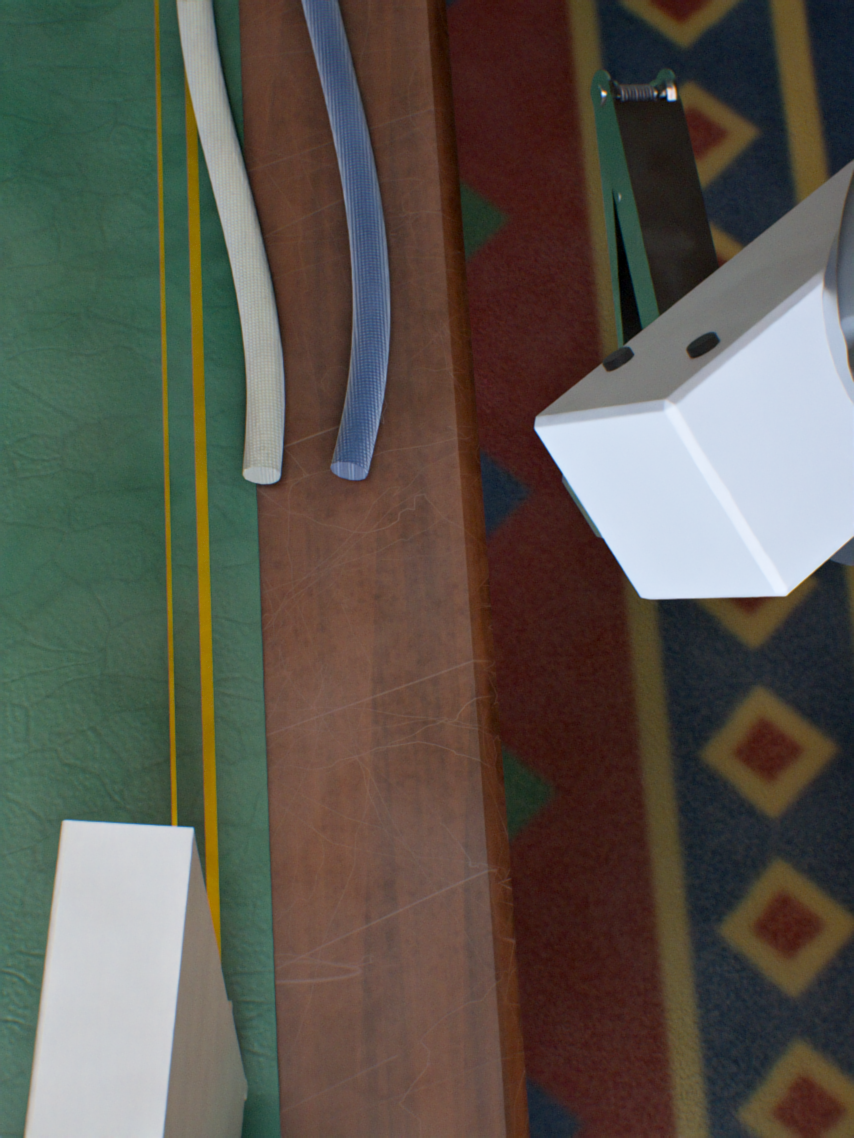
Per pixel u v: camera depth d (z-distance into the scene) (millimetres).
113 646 753
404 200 812
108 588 760
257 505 771
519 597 1591
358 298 788
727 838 1532
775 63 1741
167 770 738
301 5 840
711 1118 1468
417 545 766
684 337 520
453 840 731
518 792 1543
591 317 1666
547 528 1609
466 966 717
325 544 766
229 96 825
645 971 1501
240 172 804
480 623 760
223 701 746
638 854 1528
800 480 502
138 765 739
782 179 1706
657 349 523
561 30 1751
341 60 819
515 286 1675
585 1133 1465
